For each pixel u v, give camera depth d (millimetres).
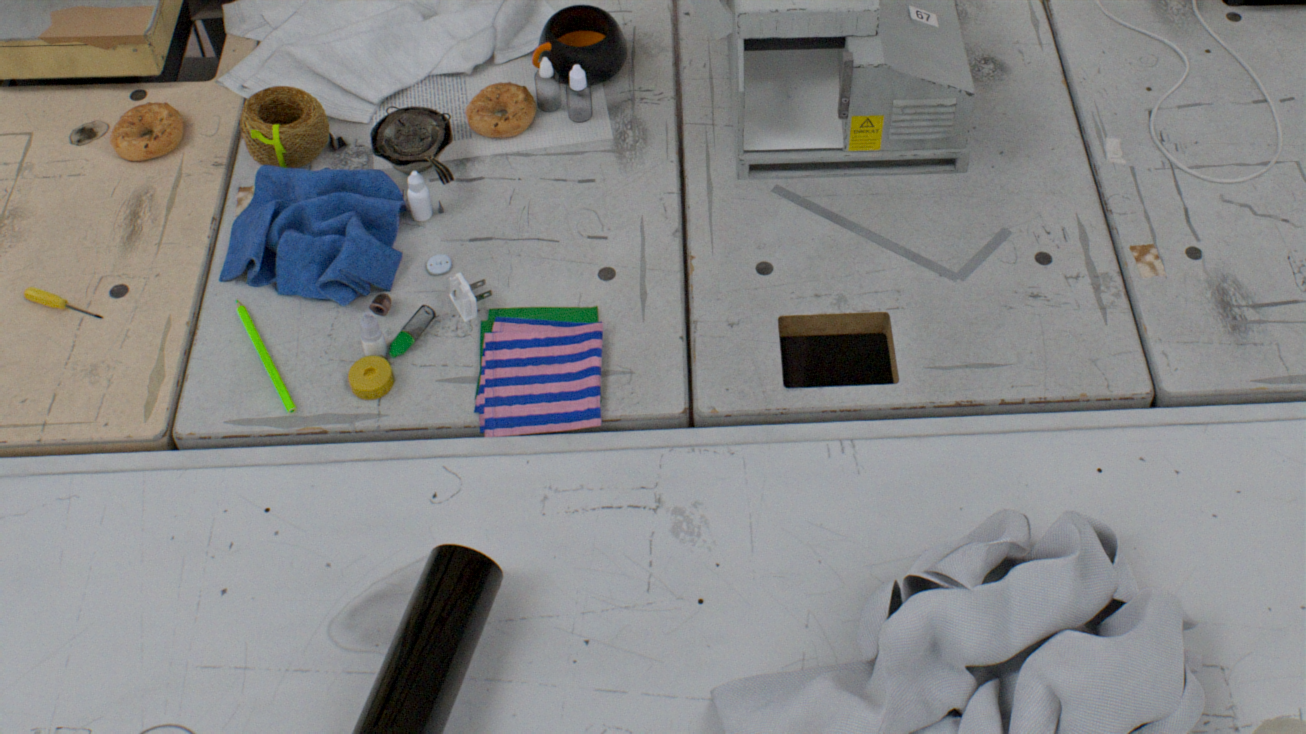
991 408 1742
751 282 1842
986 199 1947
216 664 1505
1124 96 2086
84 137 1965
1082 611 1502
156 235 1859
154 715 1469
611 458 1681
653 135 2004
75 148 1952
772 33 1859
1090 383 1758
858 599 1577
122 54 1972
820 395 1734
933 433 1712
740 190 1943
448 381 1729
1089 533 1549
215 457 1658
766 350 1774
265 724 1467
